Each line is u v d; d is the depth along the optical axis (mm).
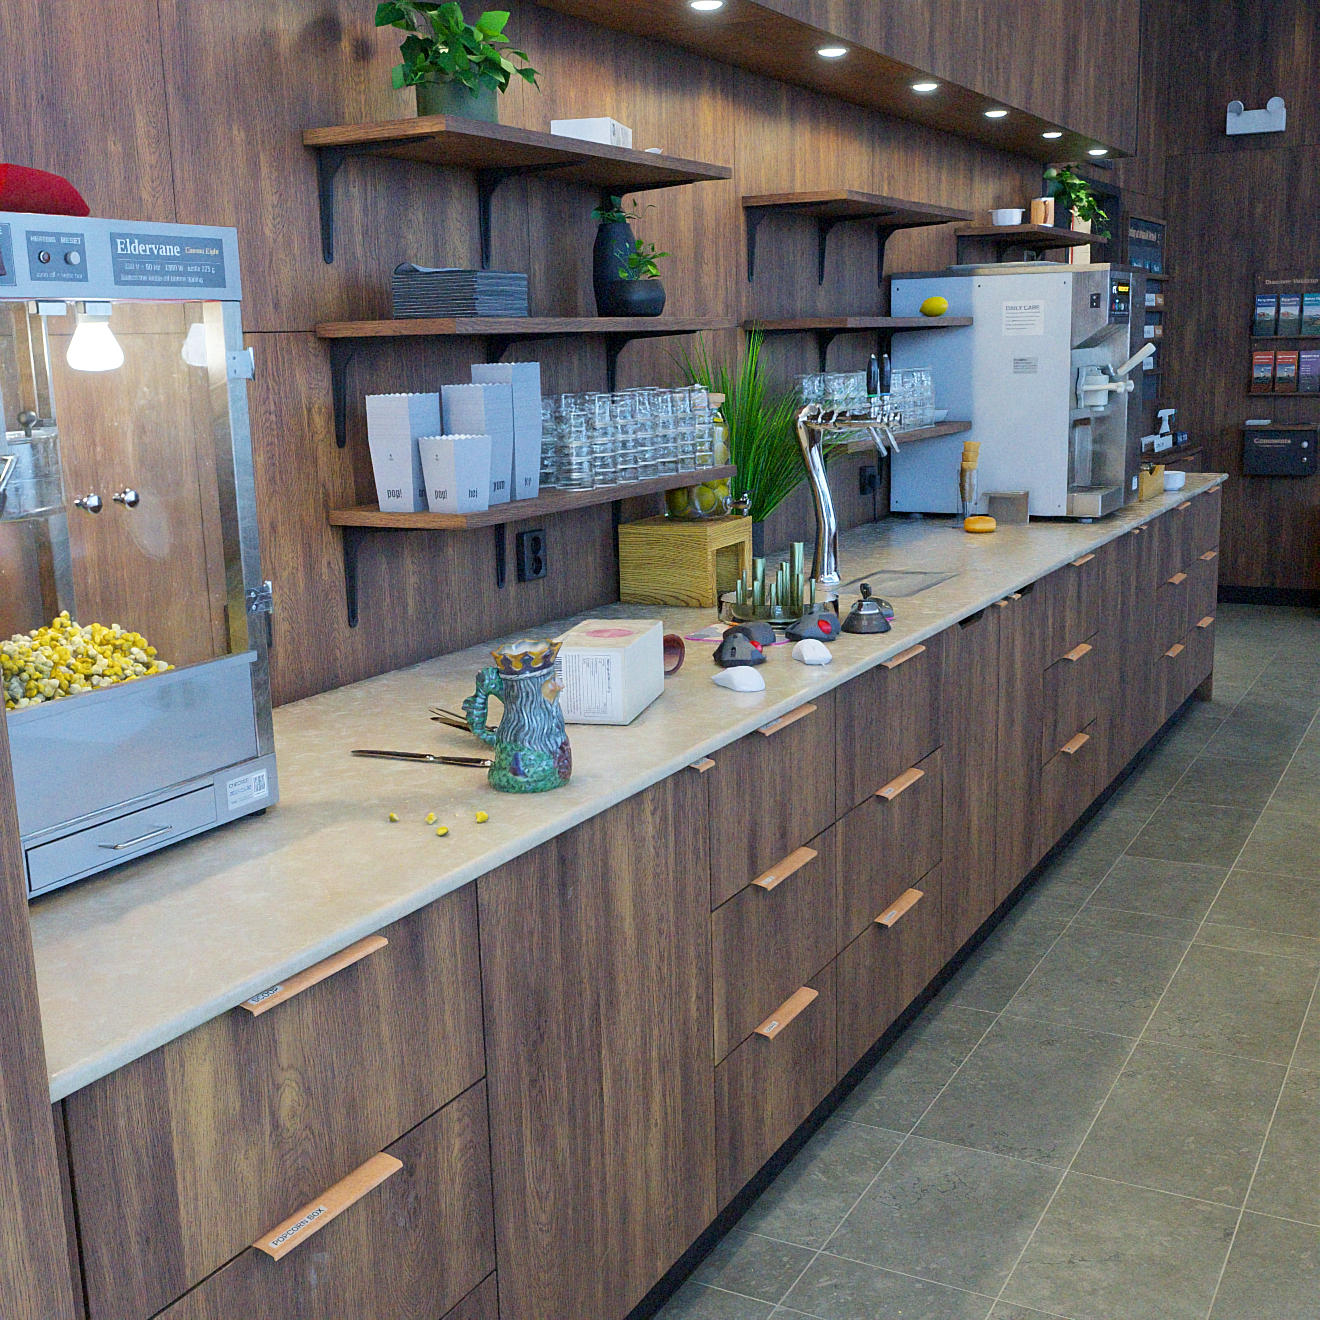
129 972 1499
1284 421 8305
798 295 4314
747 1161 2593
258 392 2505
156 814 1822
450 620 3006
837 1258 2607
